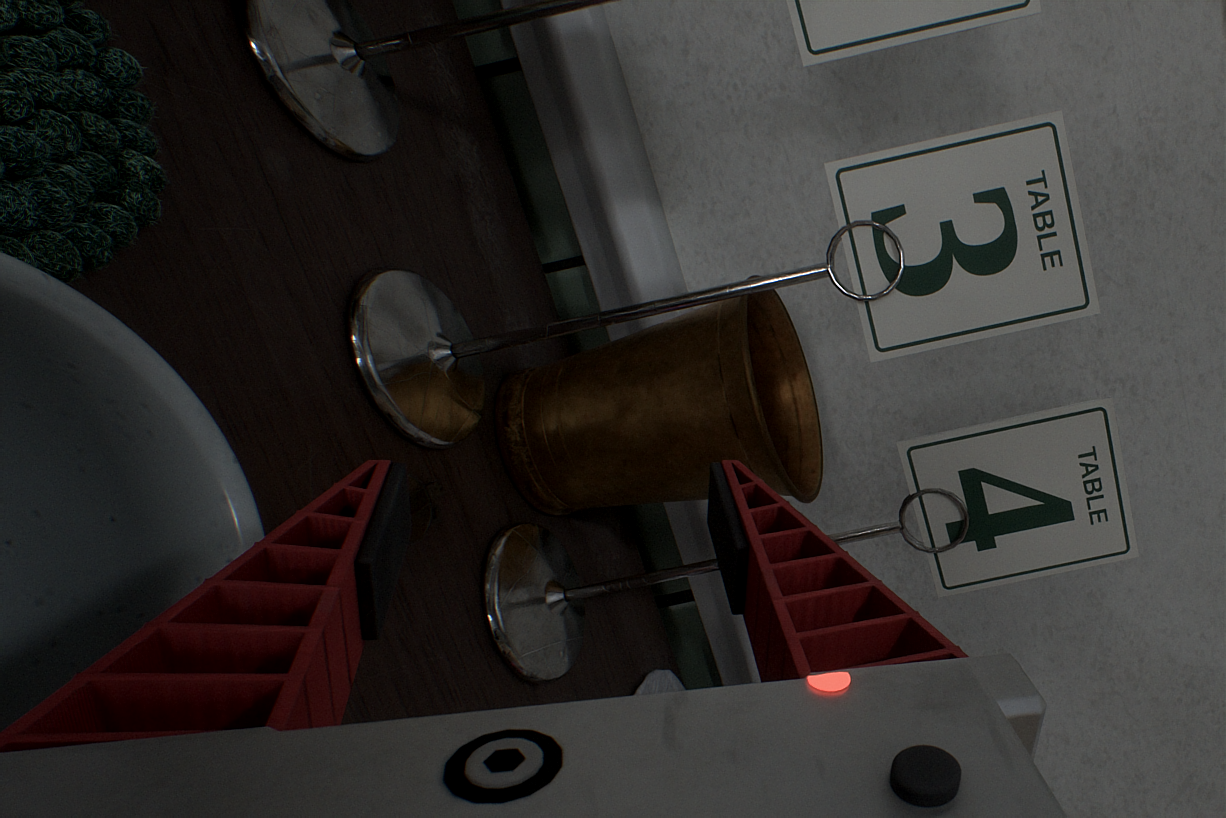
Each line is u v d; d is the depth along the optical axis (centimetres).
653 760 7.6
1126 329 51.3
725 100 47.8
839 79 47.6
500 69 46.7
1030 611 55.7
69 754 6.7
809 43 34.0
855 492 53.5
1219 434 53.0
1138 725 58.0
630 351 40.1
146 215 24.4
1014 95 48.0
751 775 7.7
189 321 26.2
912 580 55.1
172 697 9.6
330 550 12.2
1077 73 47.7
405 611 32.4
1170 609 55.9
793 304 50.6
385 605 13.2
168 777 6.6
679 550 53.0
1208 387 52.3
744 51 47.1
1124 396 52.3
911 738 8.4
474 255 41.3
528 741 7.5
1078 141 48.6
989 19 34.0
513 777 7.1
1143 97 48.1
